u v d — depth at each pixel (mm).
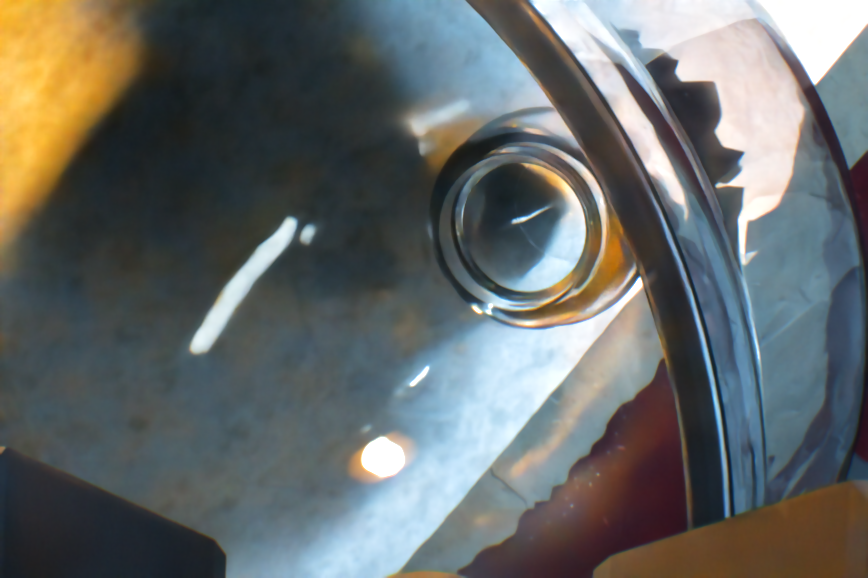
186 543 183
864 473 1670
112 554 161
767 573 152
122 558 164
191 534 185
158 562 174
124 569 165
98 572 158
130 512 166
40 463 144
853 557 135
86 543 155
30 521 142
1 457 135
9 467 138
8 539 138
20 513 140
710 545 165
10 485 138
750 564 156
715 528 164
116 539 162
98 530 158
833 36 530
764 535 153
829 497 141
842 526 138
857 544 134
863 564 133
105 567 160
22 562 141
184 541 182
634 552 185
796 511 147
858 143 1744
